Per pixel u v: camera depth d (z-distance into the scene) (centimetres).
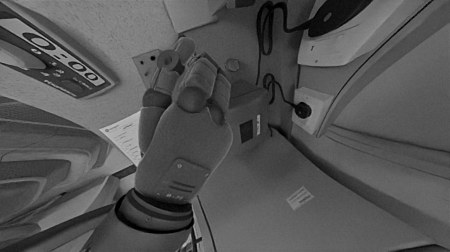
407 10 16.1
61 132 56.6
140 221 6.2
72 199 119.8
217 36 25.7
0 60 16.9
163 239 6.1
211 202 34.0
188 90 6.9
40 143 52.4
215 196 35.2
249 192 33.4
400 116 22.4
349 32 17.0
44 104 22.1
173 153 7.2
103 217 7.3
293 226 23.9
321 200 25.9
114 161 124.1
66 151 52.7
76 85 19.5
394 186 27.9
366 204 24.9
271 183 33.3
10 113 55.7
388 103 22.4
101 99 23.7
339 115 27.7
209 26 23.8
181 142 7.2
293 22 27.0
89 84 19.9
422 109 21.2
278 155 39.6
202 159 8.3
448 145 21.9
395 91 21.6
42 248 6.6
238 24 25.5
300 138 45.8
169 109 7.3
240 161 42.5
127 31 19.8
